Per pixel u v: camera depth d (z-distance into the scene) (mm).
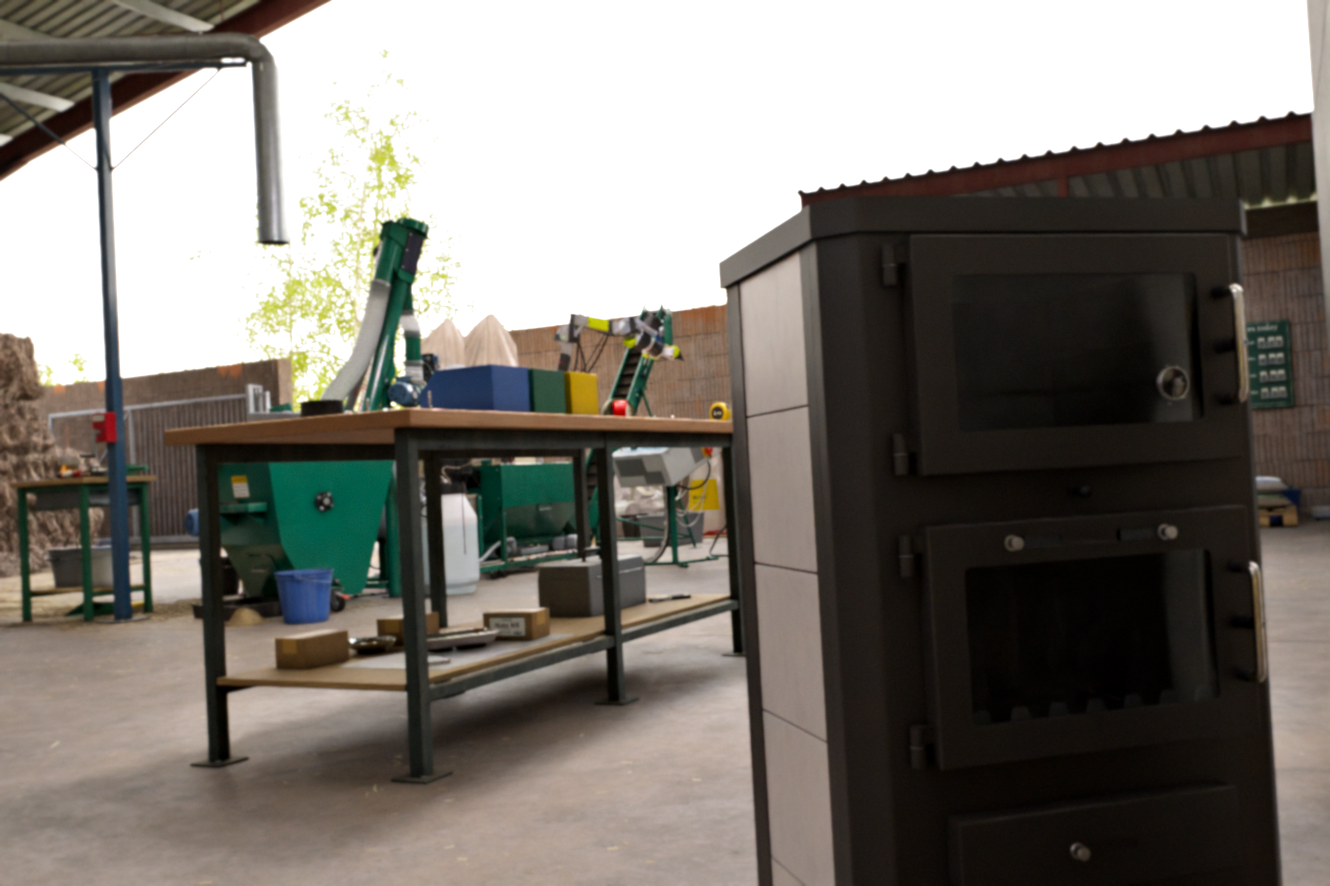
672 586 7419
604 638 3603
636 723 3332
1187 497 1489
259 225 7120
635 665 4366
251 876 2164
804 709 1537
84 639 6210
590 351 14555
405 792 2707
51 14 13895
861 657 1396
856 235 1396
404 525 2833
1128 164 10086
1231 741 1492
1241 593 1468
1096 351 1703
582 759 2936
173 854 2325
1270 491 9841
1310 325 11185
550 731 3278
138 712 3938
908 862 1381
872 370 1393
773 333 1585
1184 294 1501
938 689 1366
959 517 1413
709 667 4231
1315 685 3353
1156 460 1446
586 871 2092
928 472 1373
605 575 3663
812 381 1453
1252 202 11413
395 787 2758
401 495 2837
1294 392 11244
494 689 4013
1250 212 11476
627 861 2135
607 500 3660
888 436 1395
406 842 2322
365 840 2350
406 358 7937
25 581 7343
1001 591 1529
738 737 3087
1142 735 1428
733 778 2675
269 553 6924
